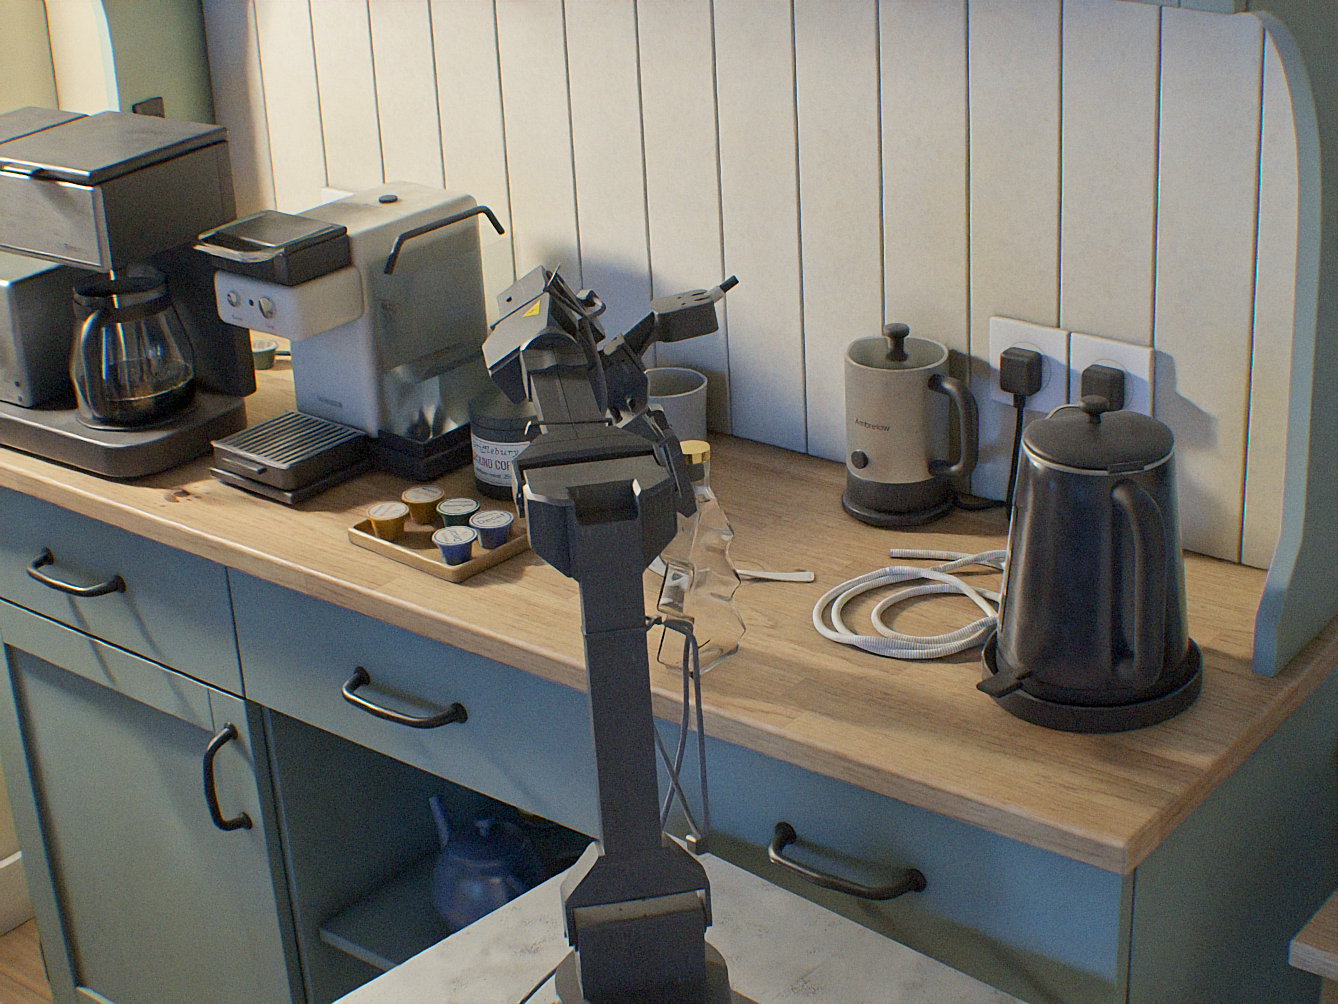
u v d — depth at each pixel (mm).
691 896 1584
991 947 1785
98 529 2379
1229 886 1861
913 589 2011
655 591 2050
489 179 2461
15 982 3065
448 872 2378
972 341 2139
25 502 2455
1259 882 1919
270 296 2209
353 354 2295
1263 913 1947
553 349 1677
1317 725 1946
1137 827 1651
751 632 1968
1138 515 1674
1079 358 2059
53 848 2717
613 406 1805
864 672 1891
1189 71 1894
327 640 2190
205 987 2603
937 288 2142
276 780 2373
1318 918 1734
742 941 1772
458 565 2082
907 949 1751
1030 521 1767
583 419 1588
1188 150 1922
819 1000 1696
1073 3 1940
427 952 1777
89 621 2456
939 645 1911
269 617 2237
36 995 3036
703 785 1565
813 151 2175
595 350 1733
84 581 2434
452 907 2374
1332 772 2009
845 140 2147
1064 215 2025
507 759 2081
